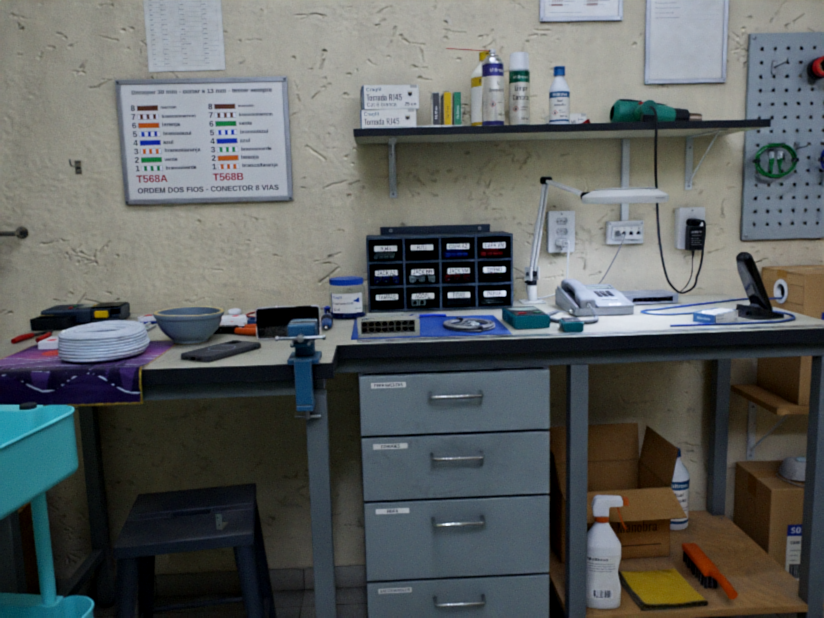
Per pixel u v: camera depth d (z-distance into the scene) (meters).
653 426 2.200
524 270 2.112
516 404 1.577
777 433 2.221
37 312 2.069
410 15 1.993
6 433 1.097
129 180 2.015
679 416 2.199
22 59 1.967
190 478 2.161
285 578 2.212
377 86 1.897
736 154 2.089
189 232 2.054
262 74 2.000
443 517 1.608
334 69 2.006
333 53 1.999
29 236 2.037
